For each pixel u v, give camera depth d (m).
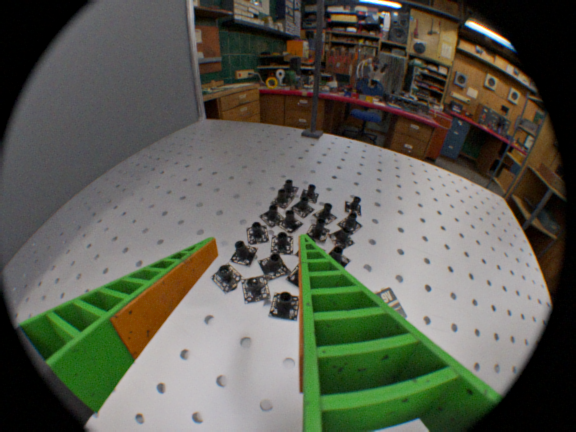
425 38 1.603
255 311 0.200
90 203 0.347
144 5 0.282
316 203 0.336
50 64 0.157
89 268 0.219
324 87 1.633
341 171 0.420
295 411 0.121
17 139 0.158
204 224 0.298
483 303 0.170
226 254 0.257
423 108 1.264
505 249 0.235
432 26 1.398
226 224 0.298
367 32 2.053
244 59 1.762
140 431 0.081
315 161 0.452
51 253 0.226
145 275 0.071
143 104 0.500
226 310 0.199
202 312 0.195
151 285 0.059
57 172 0.306
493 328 0.138
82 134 0.346
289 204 0.329
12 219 0.187
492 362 0.105
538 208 0.618
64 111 0.264
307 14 2.265
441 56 1.656
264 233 0.278
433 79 2.173
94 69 0.286
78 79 0.258
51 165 0.281
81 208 0.334
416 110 1.309
